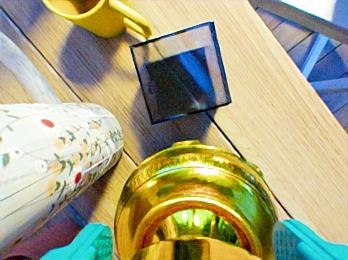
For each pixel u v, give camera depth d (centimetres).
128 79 26.0
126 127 27.1
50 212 13.8
